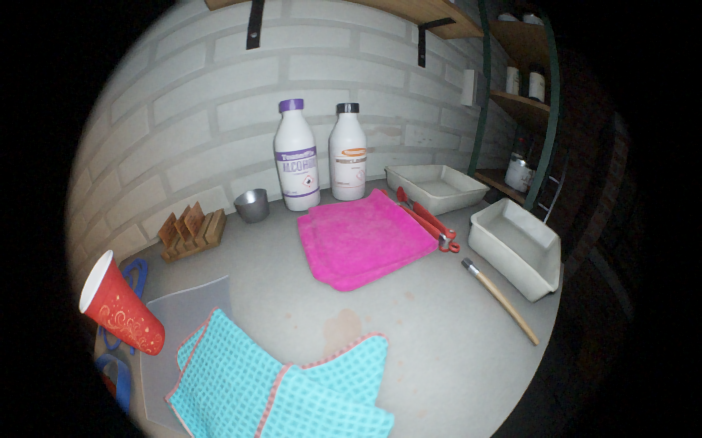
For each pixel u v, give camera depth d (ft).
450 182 1.299
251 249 0.670
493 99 1.204
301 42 0.491
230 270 0.568
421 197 0.870
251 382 0.258
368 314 0.471
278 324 0.427
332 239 0.690
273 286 0.533
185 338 0.300
